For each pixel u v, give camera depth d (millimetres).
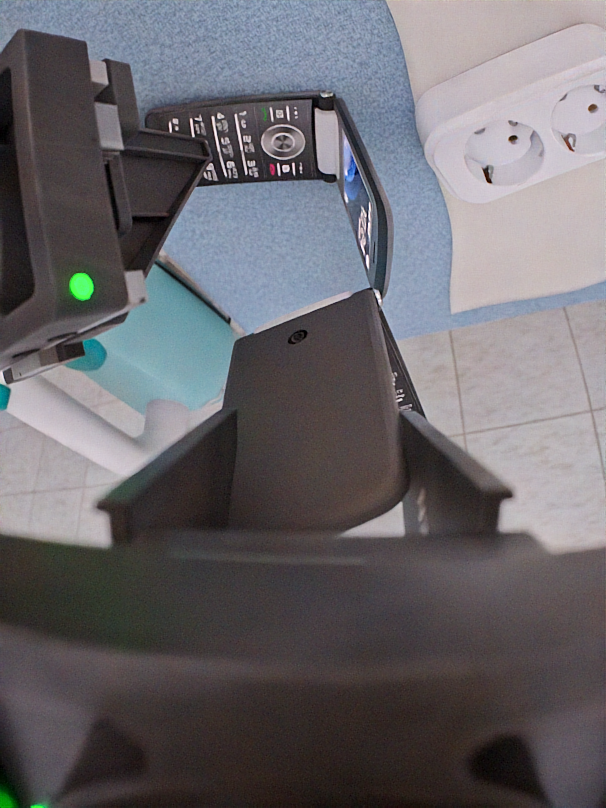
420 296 361
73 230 89
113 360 342
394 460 112
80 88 90
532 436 500
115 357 339
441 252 317
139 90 210
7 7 153
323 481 117
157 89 211
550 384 512
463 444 534
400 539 59
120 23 174
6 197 95
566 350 517
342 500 110
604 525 426
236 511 123
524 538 57
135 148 152
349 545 58
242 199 282
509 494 60
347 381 139
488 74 181
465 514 68
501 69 176
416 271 336
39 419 280
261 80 209
